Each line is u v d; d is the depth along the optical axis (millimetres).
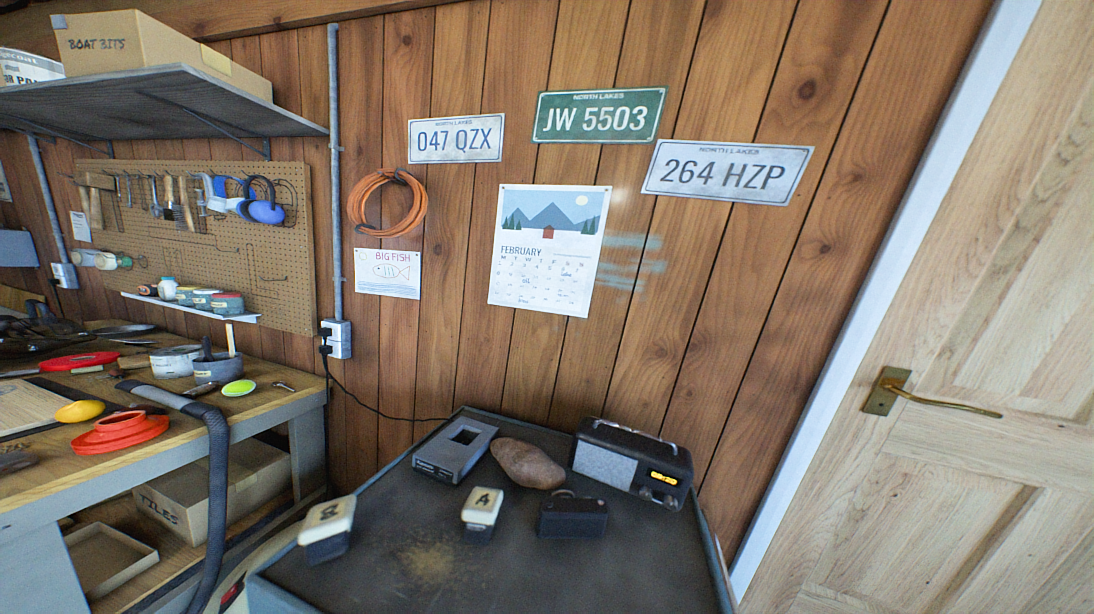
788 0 451
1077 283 426
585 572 397
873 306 486
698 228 552
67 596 558
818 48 452
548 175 614
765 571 653
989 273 456
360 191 705
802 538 614
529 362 721
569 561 409
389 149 716
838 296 509
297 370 989
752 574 650
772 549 638
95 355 907
